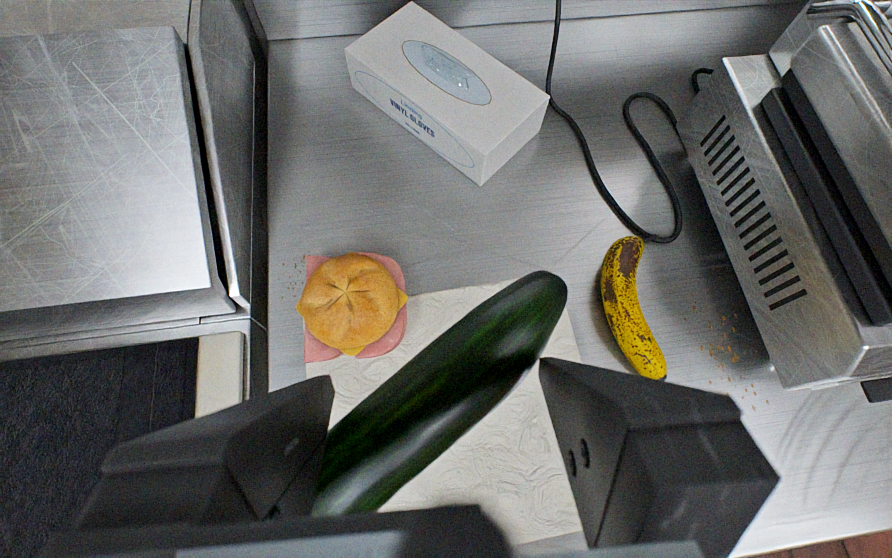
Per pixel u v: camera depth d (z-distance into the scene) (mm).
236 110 550
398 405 172
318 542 80
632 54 693
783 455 484
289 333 512
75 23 466
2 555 405
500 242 565
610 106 654
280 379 493
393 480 174
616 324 503
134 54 441
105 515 89
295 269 541
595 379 133
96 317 474
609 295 514
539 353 191
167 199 448
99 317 475
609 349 520
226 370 477
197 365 477
